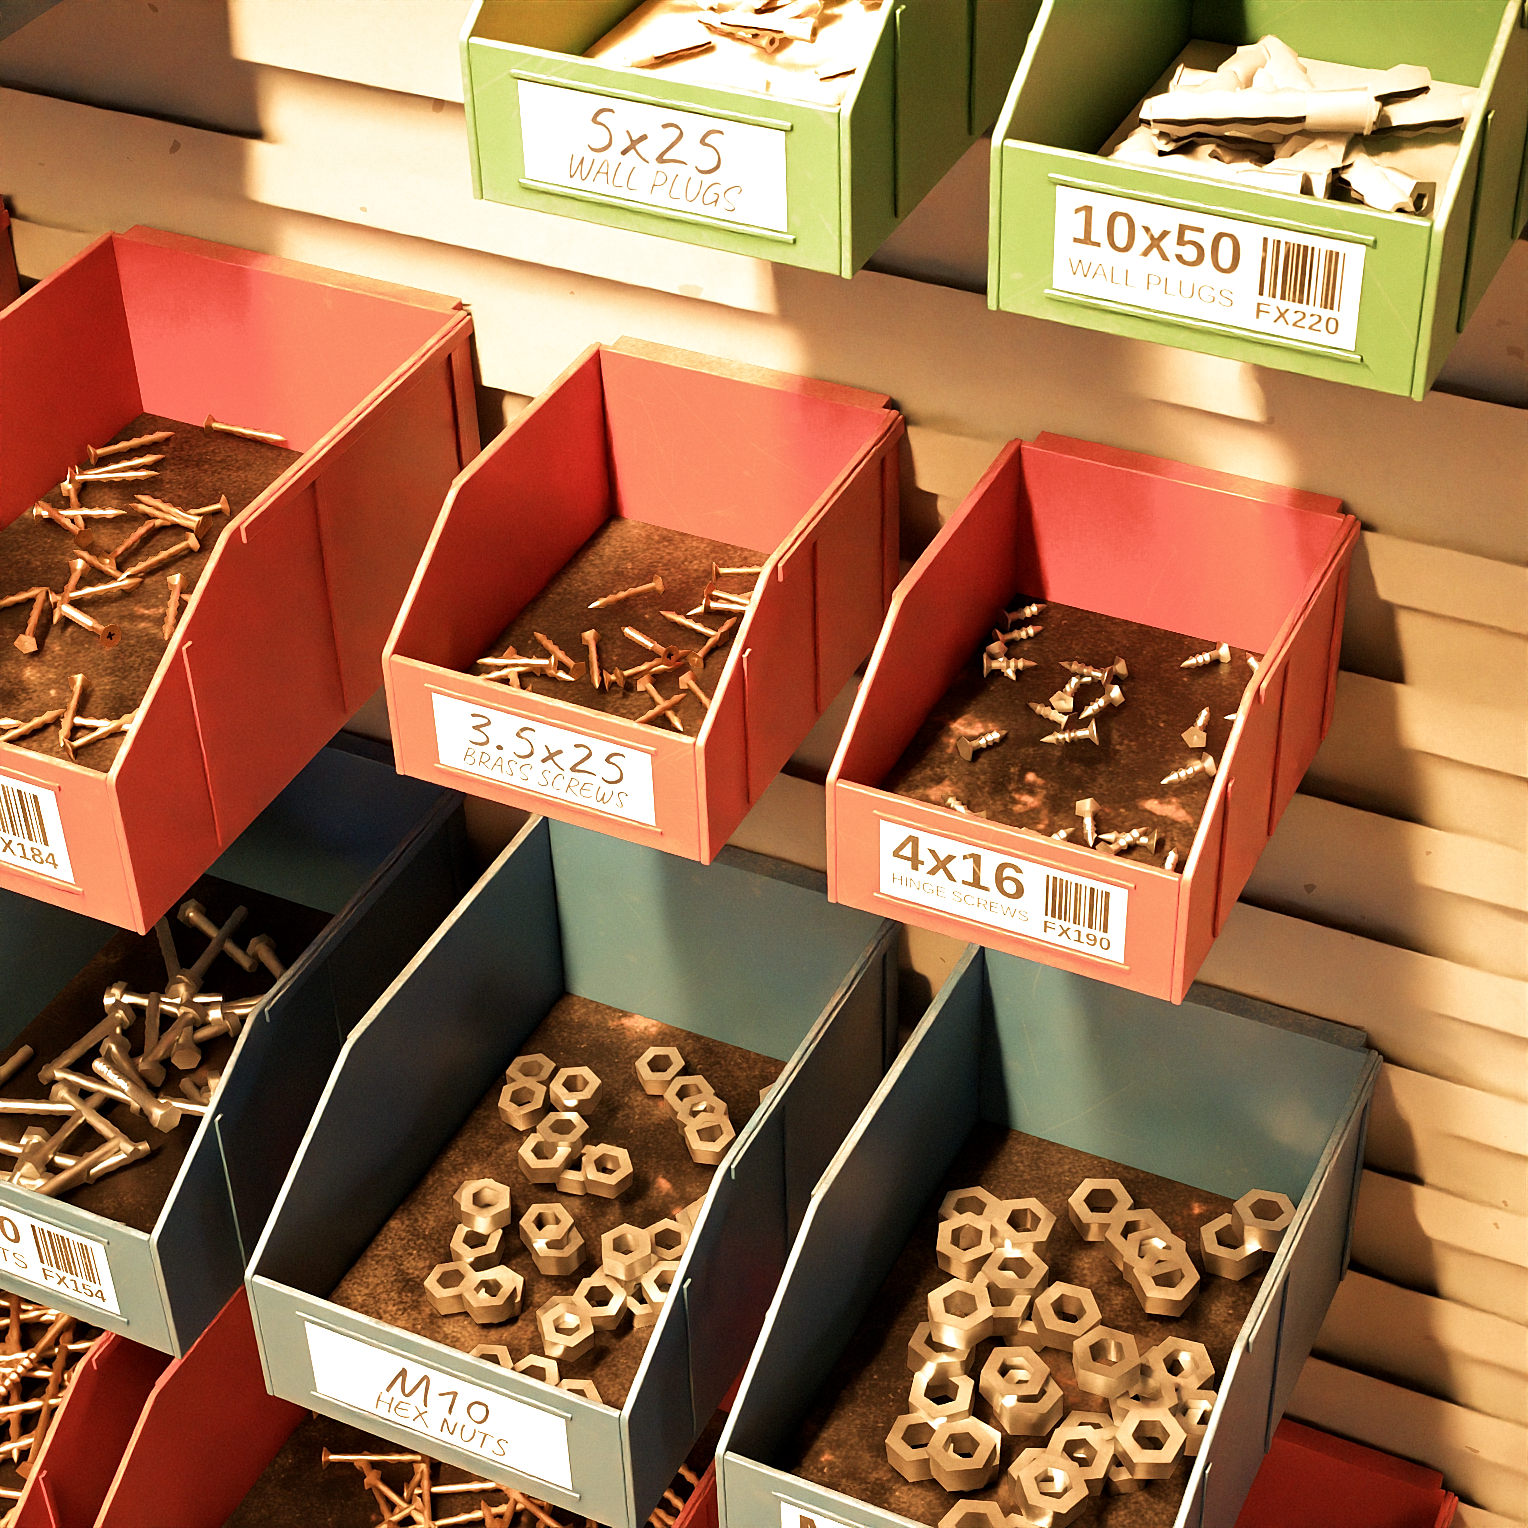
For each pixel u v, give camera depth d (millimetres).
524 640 919
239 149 958
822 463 922
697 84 700
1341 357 664
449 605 888
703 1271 937
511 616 927
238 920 1140
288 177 956
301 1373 977
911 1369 955
